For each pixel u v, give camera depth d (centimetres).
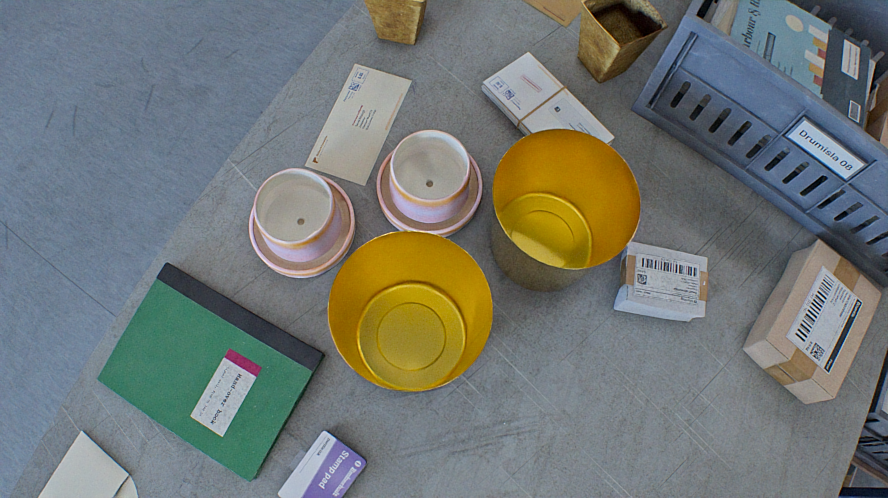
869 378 95.2
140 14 208.2
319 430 91.7
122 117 194.7
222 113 195.3
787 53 94.9
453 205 95.8
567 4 116.3
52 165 189.1
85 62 201.8
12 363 168.7
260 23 206.5
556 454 91.3
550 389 94.3
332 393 93.4
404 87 109.4
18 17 209.3
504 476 90.2
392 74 110.4
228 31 205.4
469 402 93.5
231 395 90.4
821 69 94.3
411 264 91.5
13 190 186.2
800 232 103.2
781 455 91.3
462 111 108.3
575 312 98.0
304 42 204.1
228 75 199.8
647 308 94.9
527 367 95.2
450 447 91.4
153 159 190.0
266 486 88.9
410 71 110.7
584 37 105.3
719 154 103.6
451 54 112.0
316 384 93.8
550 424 92.7
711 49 86.2
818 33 96.9
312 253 94.8
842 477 90.0
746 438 92.2
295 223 98.1
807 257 92.7
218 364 91.7
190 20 207.1
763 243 102.4
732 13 97.8
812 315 89.2
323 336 96.0
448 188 100.4
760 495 89.3
